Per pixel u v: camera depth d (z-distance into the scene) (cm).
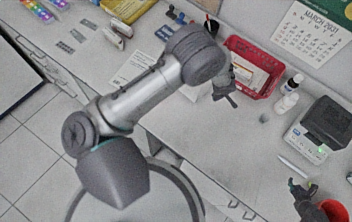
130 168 37.3
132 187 35.8
